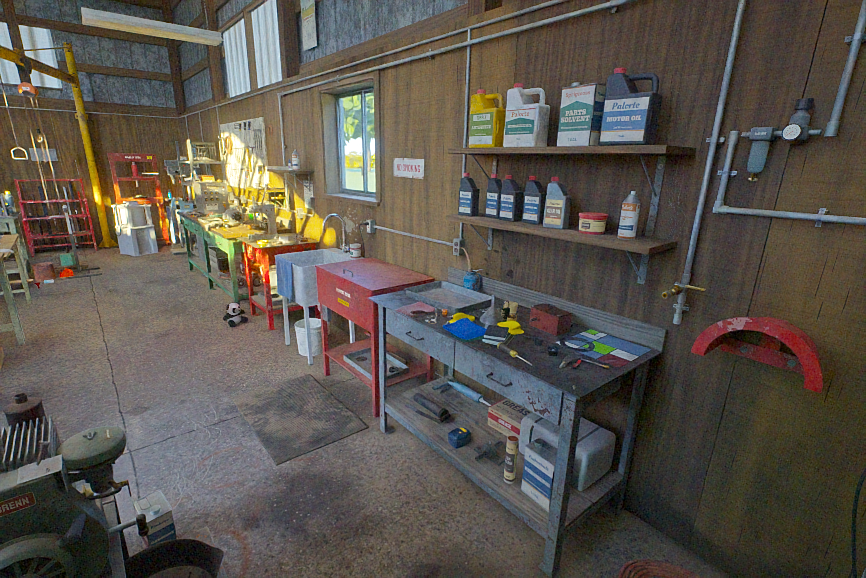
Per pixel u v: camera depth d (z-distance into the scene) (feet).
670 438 6.319
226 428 9.111
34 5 23.090
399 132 10.068
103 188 26.290
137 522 4.062
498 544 6.471
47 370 11.404
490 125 7.142
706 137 5.315
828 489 4.979
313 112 13.221
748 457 5.566
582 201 6.757
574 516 6.089
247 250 14.773
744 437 5.562
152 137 27.202
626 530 6.761
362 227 12.130
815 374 4.370
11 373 11.214
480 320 7.158
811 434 5.014
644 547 6.467
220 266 18.350
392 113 10.151
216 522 6.766
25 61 18.517
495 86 7.682
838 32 4.287
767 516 5.514
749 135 4.873
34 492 2.976
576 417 5.240
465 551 6.345
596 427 6.918
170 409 9.756
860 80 4.228
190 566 4.937
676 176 5.652
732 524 5.858
